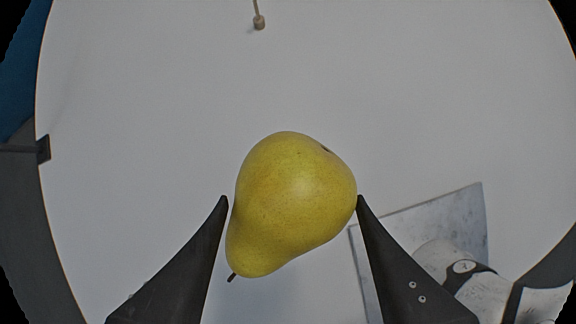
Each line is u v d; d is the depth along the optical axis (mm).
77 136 443
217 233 124
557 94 460
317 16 450
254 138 448
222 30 447
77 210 443
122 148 445
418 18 453
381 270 100
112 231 444
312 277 450
